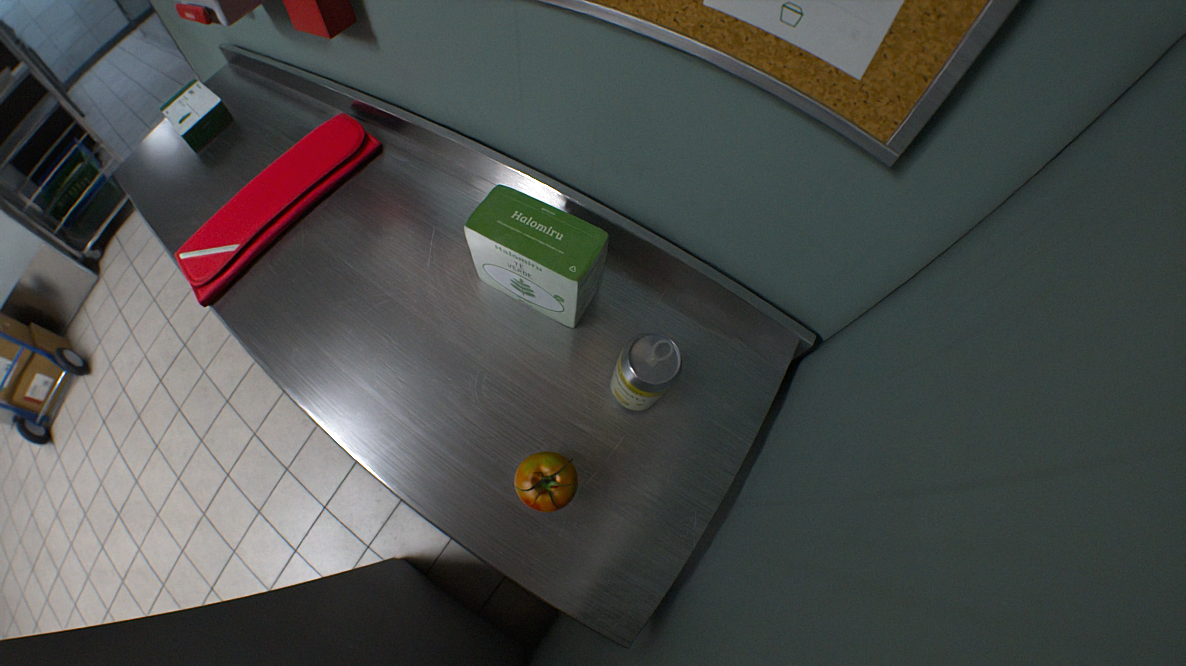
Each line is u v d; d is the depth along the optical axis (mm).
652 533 486
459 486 501
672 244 558
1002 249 228
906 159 281
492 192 497
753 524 435
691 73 351
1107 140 131
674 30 302
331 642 554
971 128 220
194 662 302
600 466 515
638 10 304
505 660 931
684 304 594
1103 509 85
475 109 577
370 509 1262
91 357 1381
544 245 471
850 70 241
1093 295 128
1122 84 112
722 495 503
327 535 1220
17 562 953
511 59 457
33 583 937
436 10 438
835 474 335
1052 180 183
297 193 616
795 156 357
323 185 636
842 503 296
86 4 2049
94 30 2293
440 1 422
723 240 518
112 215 1543
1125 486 79
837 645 194
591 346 569
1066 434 120
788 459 454
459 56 495
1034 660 79
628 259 617
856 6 200
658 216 557
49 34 1875
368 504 1268
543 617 1165
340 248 614
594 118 473
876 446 295
